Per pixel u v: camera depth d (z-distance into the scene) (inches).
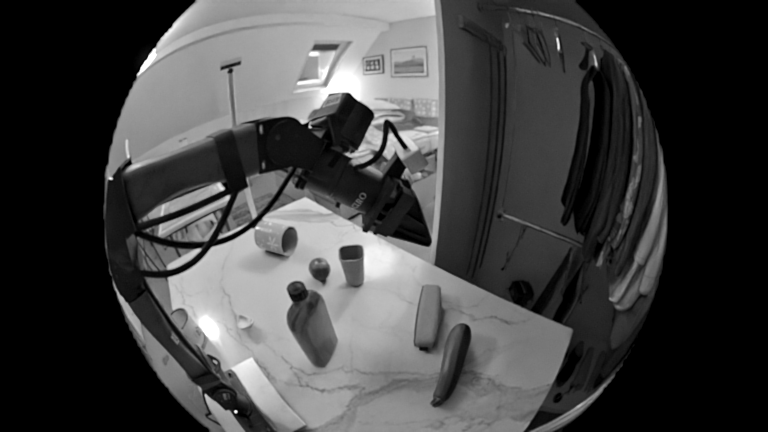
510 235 45.02
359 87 166.10
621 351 11.97
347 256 25.12
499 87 27.61
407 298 23.15
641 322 9.30
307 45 110.84
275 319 20.38
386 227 12.70
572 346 34.39
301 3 69.33
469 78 23.91
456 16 18.54
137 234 4.25
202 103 94.07
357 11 95.39
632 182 11.06
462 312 21.02
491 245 49.17
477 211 38.06
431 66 122.10
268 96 131.92
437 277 25.50
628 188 11.74
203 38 53.51
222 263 27.16
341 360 17.02
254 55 92.69
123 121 37.75
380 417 12.31
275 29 84.75
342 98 11.24
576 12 11.11
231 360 15.10
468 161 29.48
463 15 19.36
